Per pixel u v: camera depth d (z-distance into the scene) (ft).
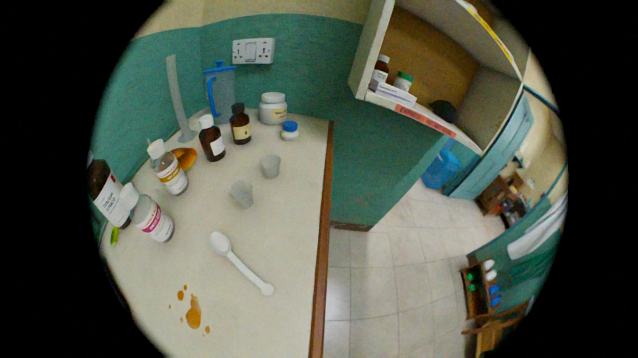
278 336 0.332
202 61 1.009
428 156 1.957
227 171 0.833
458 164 4.820
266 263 0.541
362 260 3.355
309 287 0.512
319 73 1.287
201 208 0.613
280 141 1.172
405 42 0.920
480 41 0.399
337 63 1.201
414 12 0.621
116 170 0.322
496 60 0.433
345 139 1.879
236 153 0.965
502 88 0.586
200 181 0.722
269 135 1.205
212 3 0.462
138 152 0.580
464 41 0.592
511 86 0.458
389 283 2.976
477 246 4.121
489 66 0.631
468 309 2.142
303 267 0.570
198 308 0.292
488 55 0.480
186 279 0.354
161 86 0.628
